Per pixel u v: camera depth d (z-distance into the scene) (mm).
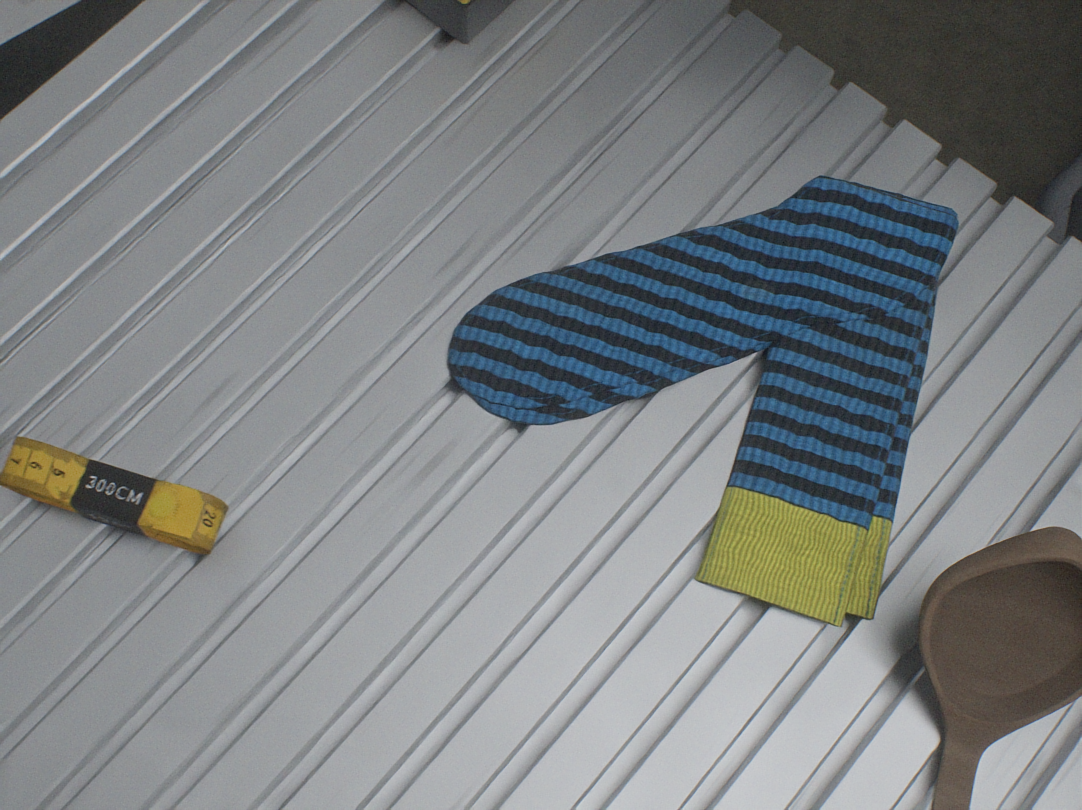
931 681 542
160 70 664
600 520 588
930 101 1597
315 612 570
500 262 631
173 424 598
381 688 571
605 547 596
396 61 669
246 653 563
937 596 523
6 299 618
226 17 676
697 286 621
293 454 607
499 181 647
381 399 605
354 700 566
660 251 627
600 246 649
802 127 676
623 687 562
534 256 633
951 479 611
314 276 626
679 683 575
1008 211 648
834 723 559
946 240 620
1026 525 601
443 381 609
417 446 598
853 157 670
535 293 617
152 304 628
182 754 548
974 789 551
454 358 606
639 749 565
